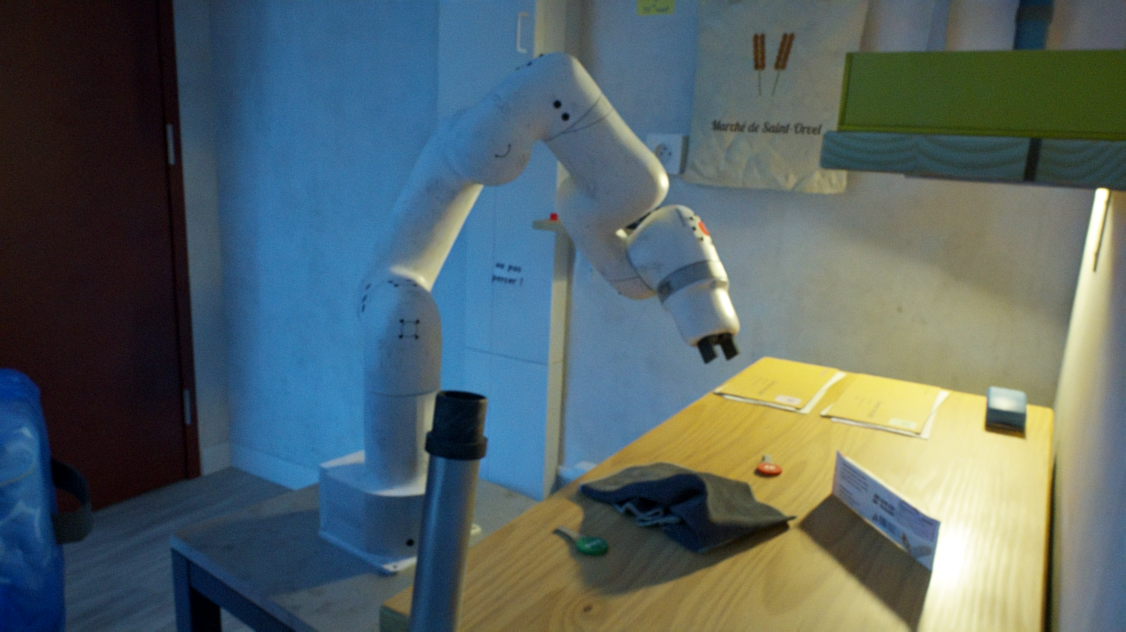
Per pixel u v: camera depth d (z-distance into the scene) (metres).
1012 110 0.347
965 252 1.453
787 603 0.586
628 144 0.842
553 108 0.805
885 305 1.540
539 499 1.976
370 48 2.092
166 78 2.306
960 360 1.488
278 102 2.302
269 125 2.338
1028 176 0.339
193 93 2.388
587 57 1.775
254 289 2.499
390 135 2.107
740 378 1.134
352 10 2.101
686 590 0.597
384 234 0.916
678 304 0.876
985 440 0.947
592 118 0.818
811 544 0.676
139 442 2.425
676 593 0.592
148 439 2.448
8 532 0.525
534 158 1.816
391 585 0.793
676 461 0.839
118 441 2.367
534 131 0.811
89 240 2.203
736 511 0.699
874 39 1.470
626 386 1.867
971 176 0.351
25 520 0.535
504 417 1.989
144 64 2.255
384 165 2.136
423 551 0.497
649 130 1.729
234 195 2.472
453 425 0.484
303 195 2.315
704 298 0.874
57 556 0.573
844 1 1.438
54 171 2.098
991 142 0.344
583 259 1.869
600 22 1.745
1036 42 1.288
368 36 2.088
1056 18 1.324
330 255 2.300
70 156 2.126
